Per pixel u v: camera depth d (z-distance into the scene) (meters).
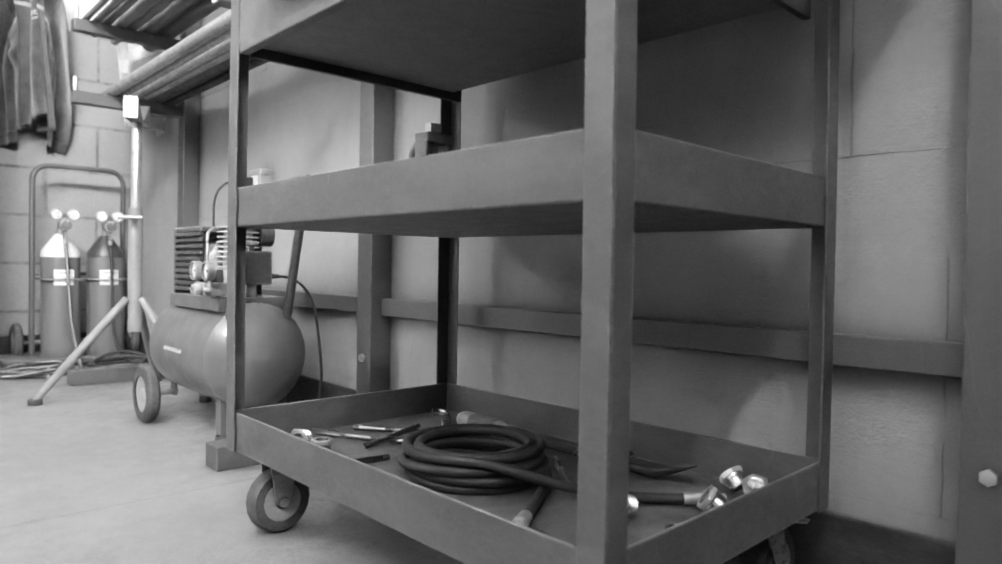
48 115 2.823
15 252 2.878
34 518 1.125
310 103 1.974
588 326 0.569
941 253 0.843
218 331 1.576
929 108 0.853
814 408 0.877
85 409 1.956
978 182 0.764
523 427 1.244
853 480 0.917
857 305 0.914
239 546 1.035
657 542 0.615
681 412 1.107
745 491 0.847
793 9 0.842
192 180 2.564
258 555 1.005
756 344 0.984
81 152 3.036
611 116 0.552
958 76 0.830
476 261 1.461
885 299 0.889
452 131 1.395
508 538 0.642
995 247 0.752
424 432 1.009
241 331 1.113
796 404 0.973
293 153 2.046
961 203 0.827
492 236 1.291
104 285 2.842
